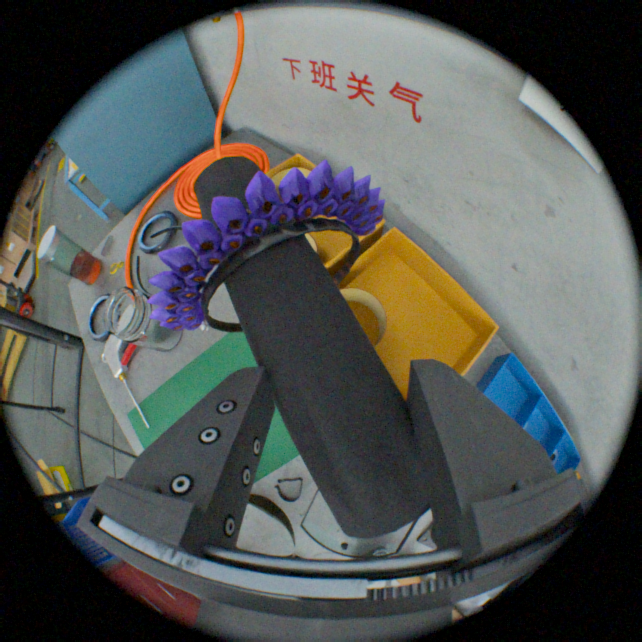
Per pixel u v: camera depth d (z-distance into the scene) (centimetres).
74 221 166.7
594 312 18.8
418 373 10.0
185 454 7.2
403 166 31.8
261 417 10.5
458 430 7.0
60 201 183.7
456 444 6.6
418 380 9.6
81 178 180.0
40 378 130.8
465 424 7.2
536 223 20.7
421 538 30.2
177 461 6.9
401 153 30.0
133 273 44.5
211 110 50.6
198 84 40.8
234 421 8.5
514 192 20.6
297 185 10.4
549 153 13.3
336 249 42.1
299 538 31.9
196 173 48.5
